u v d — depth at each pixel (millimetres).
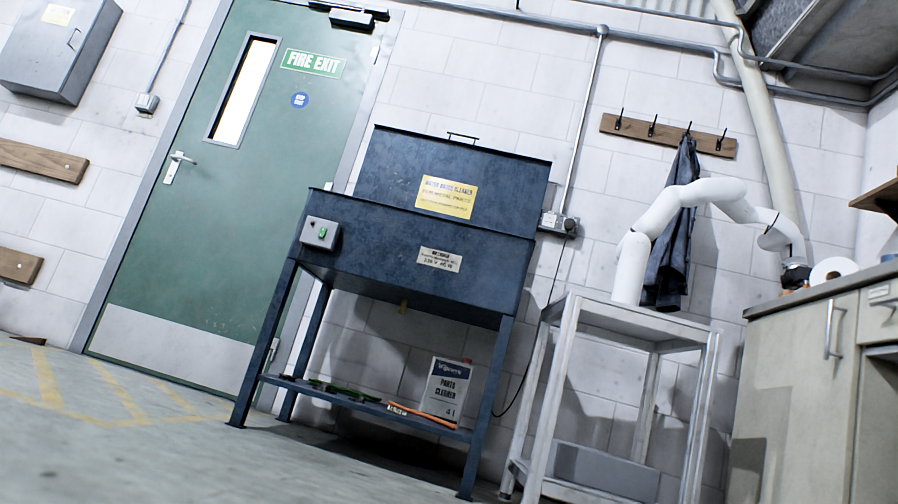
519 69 2702
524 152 2580
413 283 1871
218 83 2837
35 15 2879
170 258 2595
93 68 2908
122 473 996
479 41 2765
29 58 2807
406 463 2074
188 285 2551
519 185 2466
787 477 1546
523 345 2342
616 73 2650
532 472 1529
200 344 2468
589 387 2272
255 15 2933
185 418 1696
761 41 2563
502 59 2725
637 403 2239
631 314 1641
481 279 1854
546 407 1573
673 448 2181
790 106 2527
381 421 2308
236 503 1011
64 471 922
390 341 2396
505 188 2469
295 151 2691
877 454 1322
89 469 967
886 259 1501
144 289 2564
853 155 2439
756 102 2462
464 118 2655
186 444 1359
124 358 2481
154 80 2859
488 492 1943
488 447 2243
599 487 1587
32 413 1238
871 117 2453
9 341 2284
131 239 2644
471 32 2783
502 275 1852
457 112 2667
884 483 1305
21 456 938
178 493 974
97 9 2855
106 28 2928
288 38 2874
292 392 2269
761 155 2476
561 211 2451
